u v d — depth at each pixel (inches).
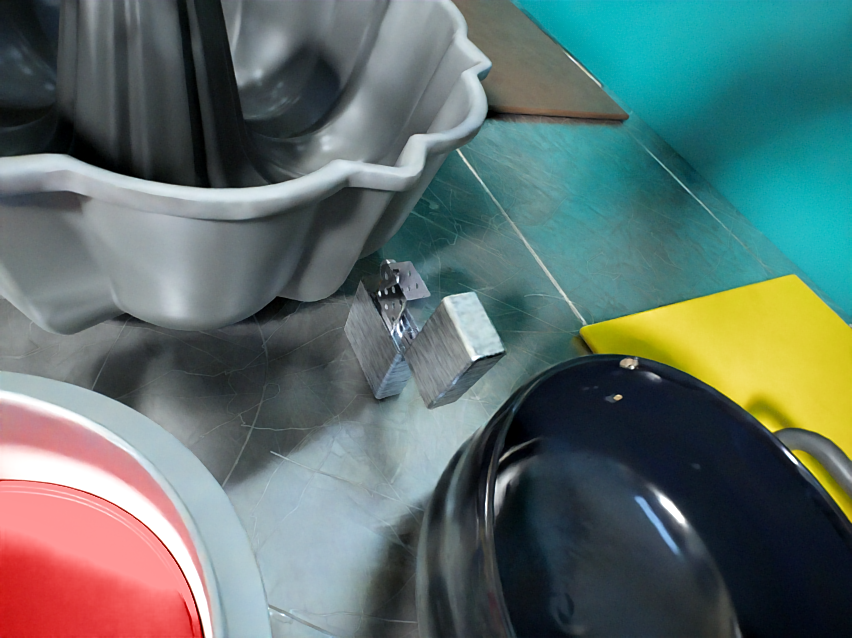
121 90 6.98
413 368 6.58
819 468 9.92
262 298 6.43
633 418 6.63
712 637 6.19
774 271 15.24
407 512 6.96
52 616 4.61
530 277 11.13
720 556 6.56
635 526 6.99
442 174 12.54
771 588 5.99
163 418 6.67
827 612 5.36
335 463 7.06
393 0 9.67
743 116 16.64
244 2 10.96
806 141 15.28
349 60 11.14
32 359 6.59
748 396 10.60
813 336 13.04
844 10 14.00
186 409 6.84
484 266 10.84
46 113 8.49
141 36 6.57
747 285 13.63
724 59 16.84
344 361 8.16
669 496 6.99
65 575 4.83
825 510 5.51
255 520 6.27
